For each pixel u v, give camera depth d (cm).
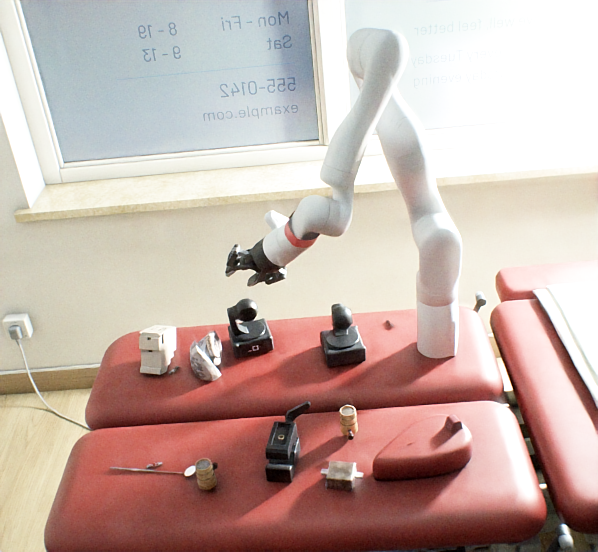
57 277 264.2
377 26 239.3
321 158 259.4
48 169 261.8
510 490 145.3
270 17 238.0
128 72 247.0
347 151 146.3
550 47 242.6
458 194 247.5
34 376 285.2
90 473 159.6
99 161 261.4
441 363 178.1
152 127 256.6
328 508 145.9
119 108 253.2
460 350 181.6
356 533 142.7
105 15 237.8
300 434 163.0
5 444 266.8
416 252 258.7
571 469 148.2
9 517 238.8
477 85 248.9
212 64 245.6
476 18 238.0
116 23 239.0
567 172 239.7
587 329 179.6
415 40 241.5
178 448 162.9
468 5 236.0
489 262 260.7
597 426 156.7
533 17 237.8
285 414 174.4
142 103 252.3
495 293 267.2
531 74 247.0
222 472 155.8
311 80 248.2
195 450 161.9
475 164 245.7
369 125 145.9
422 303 173.6
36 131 254.7
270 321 199.4
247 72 246.9
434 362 178.6
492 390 172.5
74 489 156.4
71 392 287.2
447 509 143.3
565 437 155.2
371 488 148.7
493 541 141.9
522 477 148.1
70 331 276.0
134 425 176.3
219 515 147.1
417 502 145.1
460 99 251.4
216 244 257.3
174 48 243.0
